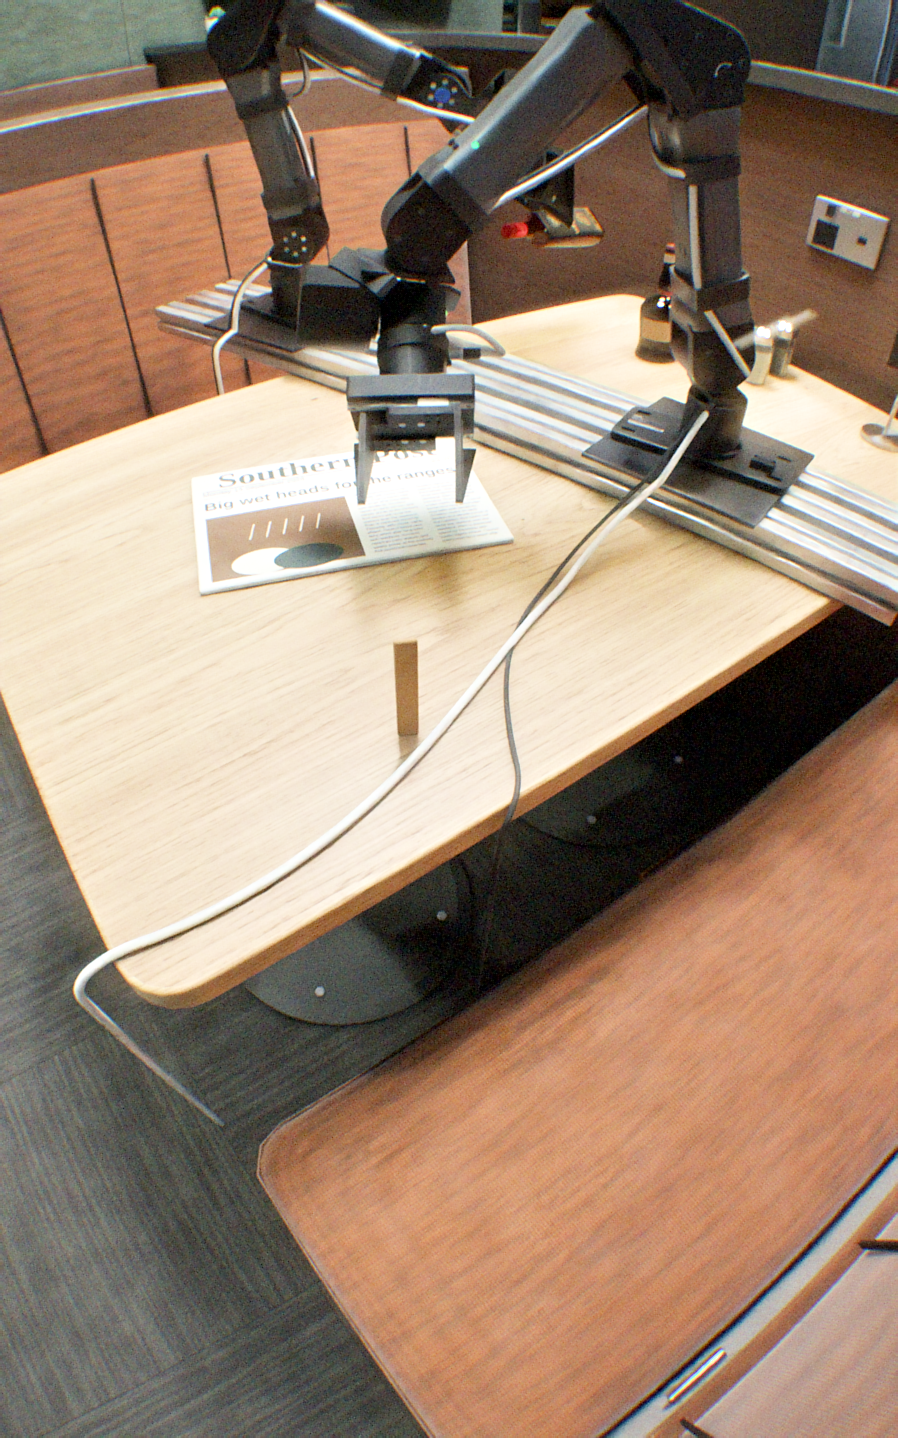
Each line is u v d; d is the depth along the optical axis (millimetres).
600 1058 657
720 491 693
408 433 609
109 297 1135
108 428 1271
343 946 1199
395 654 491
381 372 595
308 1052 1103
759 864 792
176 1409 761
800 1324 462
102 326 1156
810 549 649
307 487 762
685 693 586
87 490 783
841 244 887
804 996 686
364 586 667
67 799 517
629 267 1221
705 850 816
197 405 909
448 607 649
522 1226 560
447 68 709
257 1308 857
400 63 705
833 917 741
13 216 979
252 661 607
